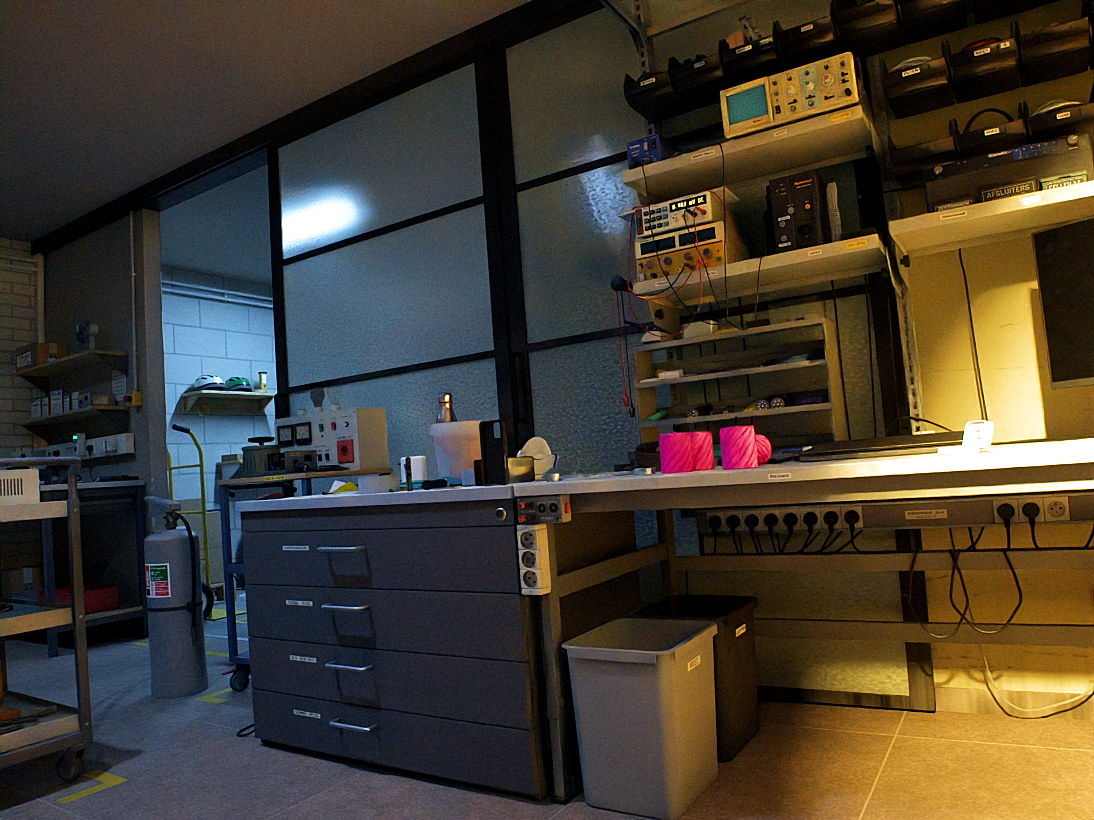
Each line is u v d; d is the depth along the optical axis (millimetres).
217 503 5819
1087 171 1629
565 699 1738
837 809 1551
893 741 1882
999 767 1663
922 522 1938
